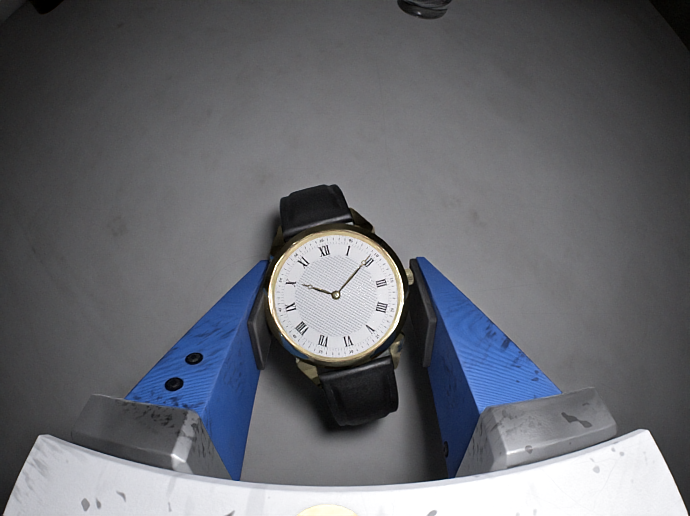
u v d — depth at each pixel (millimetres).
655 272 173
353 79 193
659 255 175
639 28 227
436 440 155
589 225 178
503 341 72
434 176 181
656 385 158
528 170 183
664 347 163
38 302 164
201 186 178
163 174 180
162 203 177
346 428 156
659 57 219
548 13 215
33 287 166
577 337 165
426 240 174
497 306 168
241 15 205
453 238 174
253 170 180
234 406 72
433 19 206
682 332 165
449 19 206
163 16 208
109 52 202
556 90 196
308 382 160
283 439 155
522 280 171
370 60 196
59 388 155
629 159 188
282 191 178
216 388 62
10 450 141
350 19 204
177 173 180
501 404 52
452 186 180
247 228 174
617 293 170
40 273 168
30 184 180
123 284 168
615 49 213
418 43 200
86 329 162
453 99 191
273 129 185
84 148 184
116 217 175
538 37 207
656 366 161
